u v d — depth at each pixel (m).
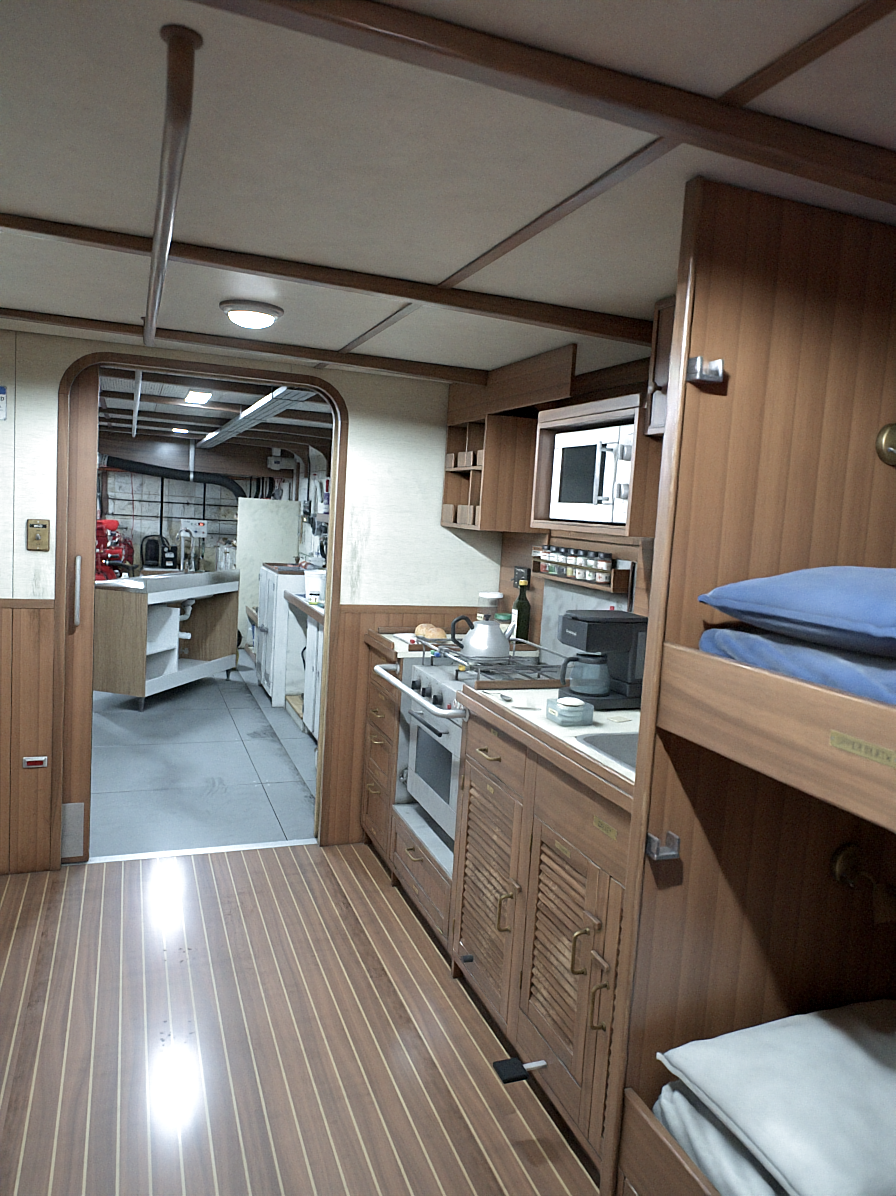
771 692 1.082
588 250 1.627
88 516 3.054
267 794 4.044
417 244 1.656
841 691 0.986
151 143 1.254
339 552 3.358
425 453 3.446
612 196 1.348
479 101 1.063
